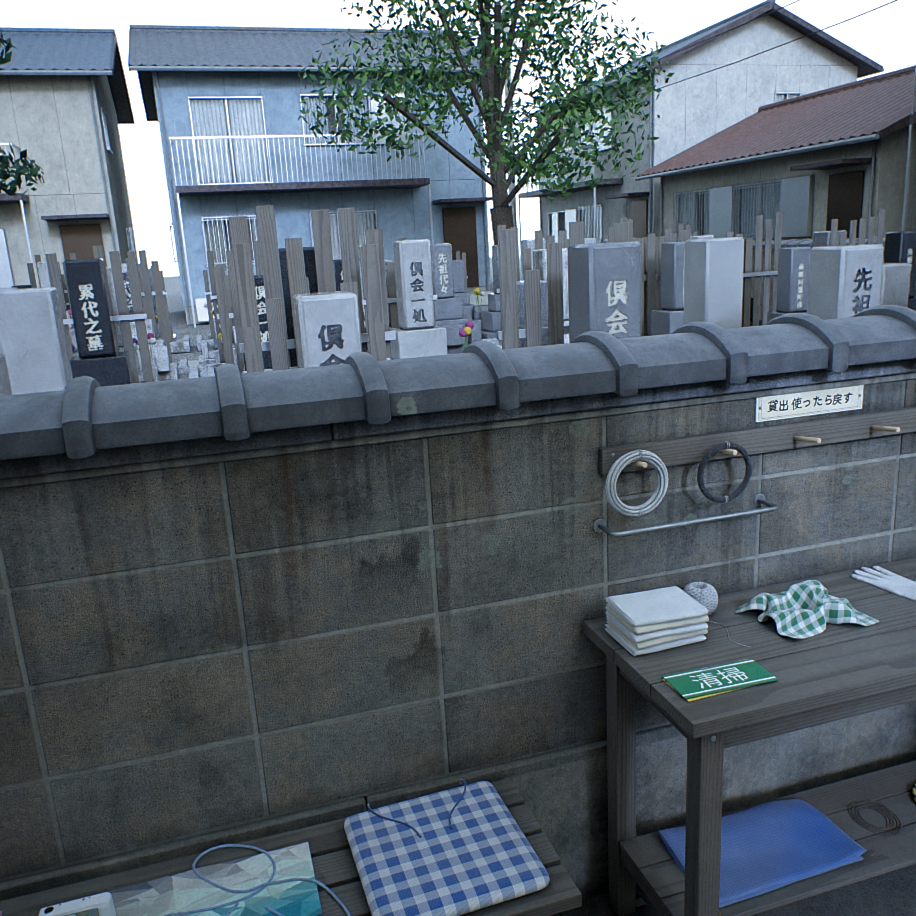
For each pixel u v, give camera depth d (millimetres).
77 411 1447
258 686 1734
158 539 1606
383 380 1602
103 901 1518
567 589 1904
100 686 1637
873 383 2020
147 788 1714
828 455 2035
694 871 1643
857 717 2248
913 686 1698
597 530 1887
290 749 1788
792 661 1692
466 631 1851
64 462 1506
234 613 1683
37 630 1577
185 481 1596
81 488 1543
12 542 1529
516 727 1945
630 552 1929
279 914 1552
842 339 1873
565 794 2017
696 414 1897
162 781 1720
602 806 2059
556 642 1927
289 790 1809
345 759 1833
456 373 1667
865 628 1812
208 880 1644
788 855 1907
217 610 1671
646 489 1903
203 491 1610
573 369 1719
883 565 2137
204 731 1722
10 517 1518
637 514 1826
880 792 2110
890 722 2290
